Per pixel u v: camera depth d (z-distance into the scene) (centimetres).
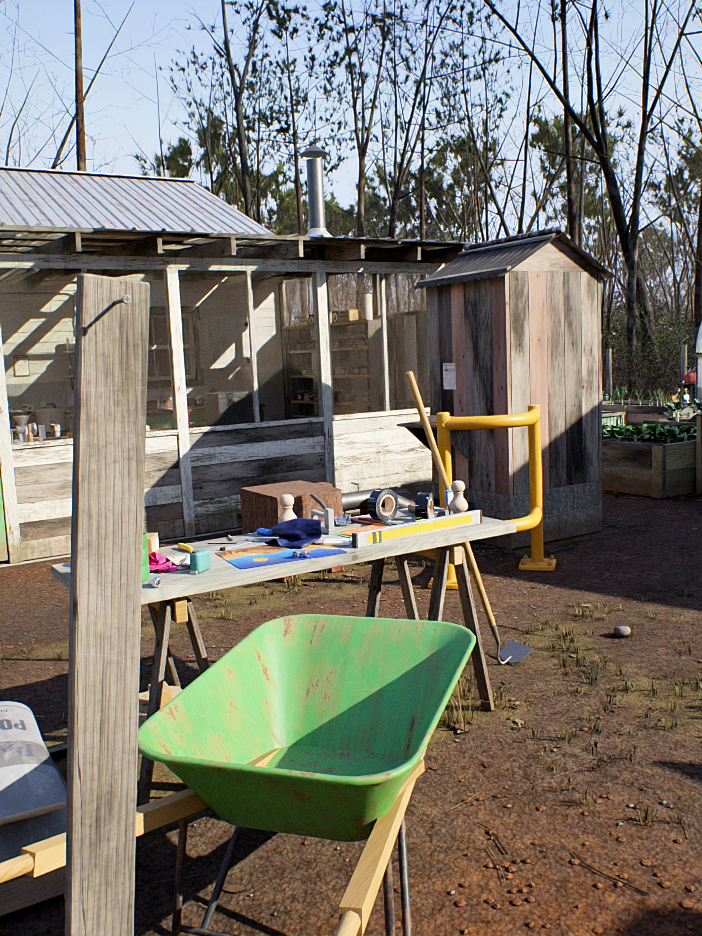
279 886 231.5
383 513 343.0
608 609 458.4
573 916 213.5
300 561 283.8
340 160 4999.7
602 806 264.6
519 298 594.2
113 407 77.9
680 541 612.8
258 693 238.3
